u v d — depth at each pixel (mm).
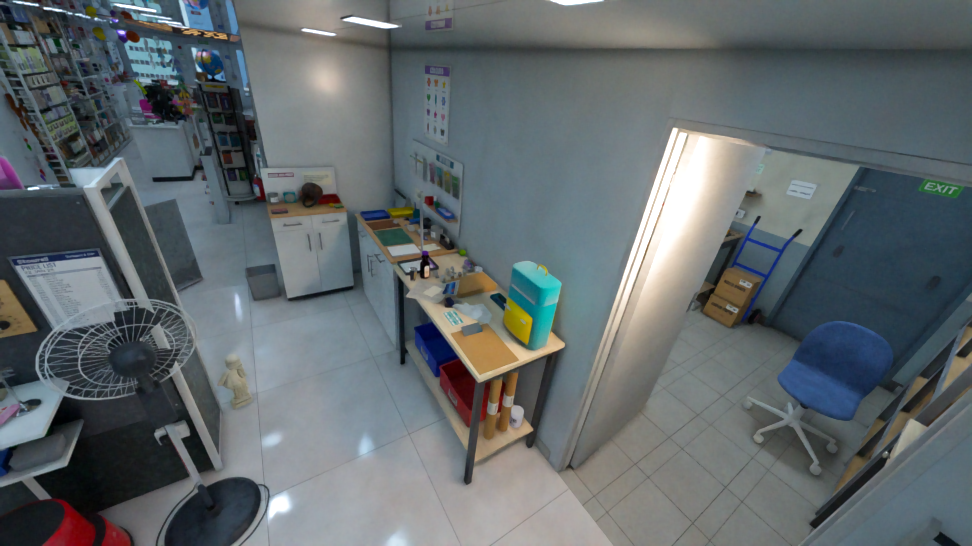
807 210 3437
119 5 2257
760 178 3710
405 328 2772
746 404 2781
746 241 3737
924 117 740
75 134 5579
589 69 1415
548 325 1728
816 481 2296
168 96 5647
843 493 1882
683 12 683
